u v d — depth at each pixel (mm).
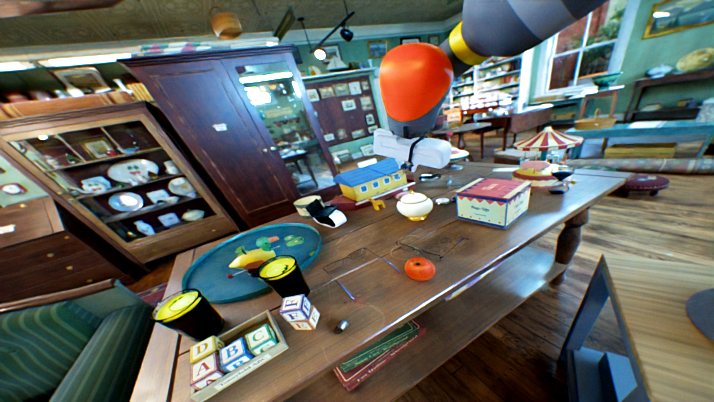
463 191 665
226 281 661
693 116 3298
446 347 817
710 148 2090
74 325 688
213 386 365
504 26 283
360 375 748
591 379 683
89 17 2477
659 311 407
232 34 2246
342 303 500
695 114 3288
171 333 518
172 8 2628
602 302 606
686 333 368
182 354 462
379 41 4726
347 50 4558
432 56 361
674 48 3147
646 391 325
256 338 411
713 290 383
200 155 1828
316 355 400
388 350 806
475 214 672
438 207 839
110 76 3241
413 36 5081
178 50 1586
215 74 1688
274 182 2185
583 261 1259
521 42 299
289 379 371
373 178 941
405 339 819
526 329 980
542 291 1136
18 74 2880
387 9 3896
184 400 373
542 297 1106
